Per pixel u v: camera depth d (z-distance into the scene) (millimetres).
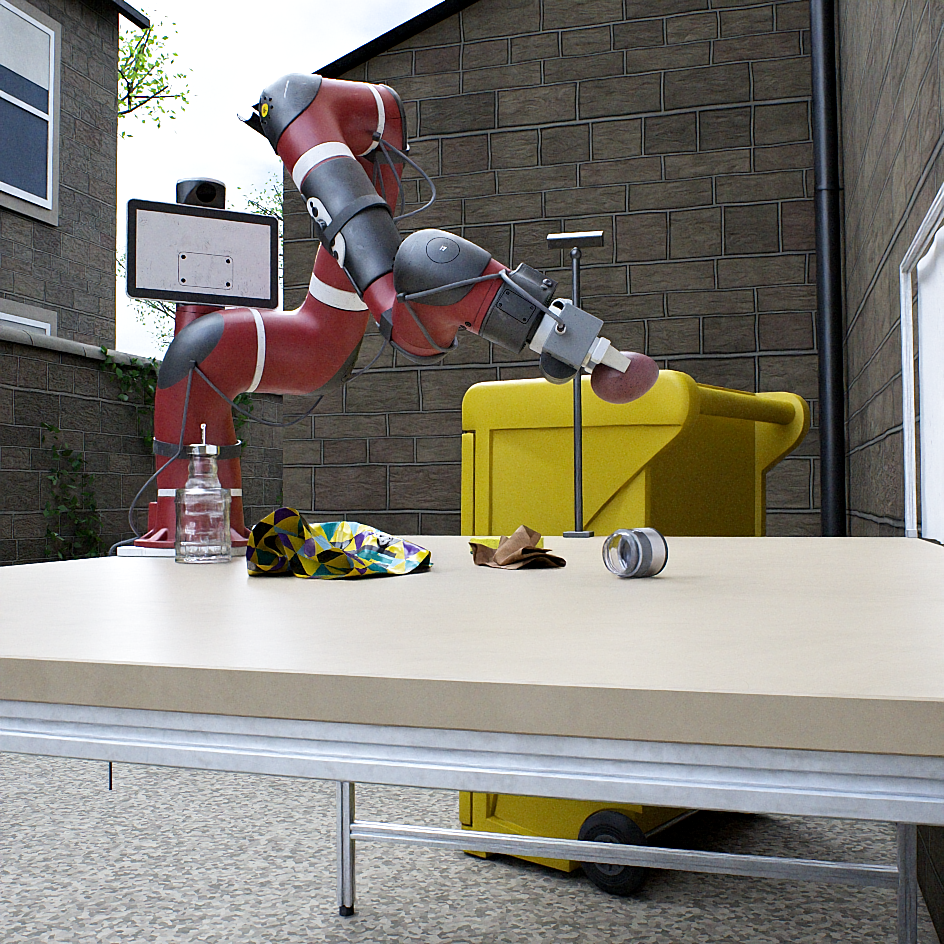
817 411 5261
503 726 529
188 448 1484
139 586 1097
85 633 718
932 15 2168
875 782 493
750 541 2026
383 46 6007
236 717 584
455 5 5869
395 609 862
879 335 3369
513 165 5746
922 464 2125
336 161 1363
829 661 576
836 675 532
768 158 5360
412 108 5924
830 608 841
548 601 918
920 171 2401
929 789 486
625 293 5553
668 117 5511
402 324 1245
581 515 2302
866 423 3877
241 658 604
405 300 1182
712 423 2905
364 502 5944
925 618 767
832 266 4734
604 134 5606
